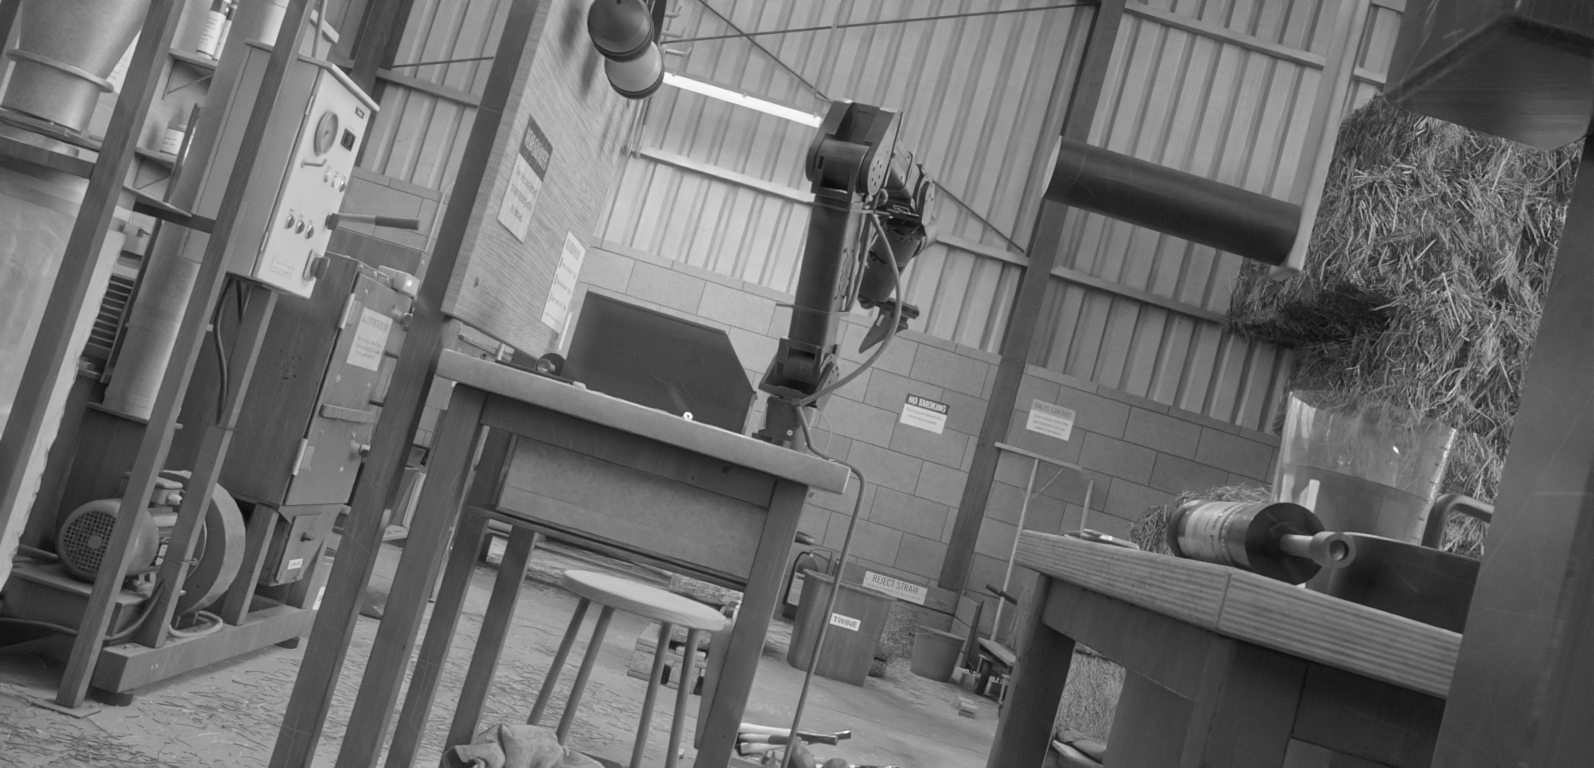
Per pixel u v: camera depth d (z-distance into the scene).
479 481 2.565
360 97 3.530
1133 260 10.976
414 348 1.884
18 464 2.556
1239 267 10.981
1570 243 0.593
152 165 5.211
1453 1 0.573
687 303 10.559
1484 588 0.581
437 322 1.888
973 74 11.094
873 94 11.030
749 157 10.966
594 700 4.952
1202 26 11.026
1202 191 0.557
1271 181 11.060
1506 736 0.534
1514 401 7.705
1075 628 1.163
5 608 3.233
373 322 4.158
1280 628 0.743
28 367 2.566
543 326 2.462
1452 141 8.215
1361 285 8.105
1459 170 8.014
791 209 10.955
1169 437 10.549
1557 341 0.580
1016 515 10.476
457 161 10.917
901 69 11.050
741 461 1.826
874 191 1.939
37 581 3.220
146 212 3.165
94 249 2.600
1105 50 10.788
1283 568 0.834
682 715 2.883
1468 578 0.792
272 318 3.910
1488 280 8.054
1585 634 0.522
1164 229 0.564
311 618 4.556
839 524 10.444
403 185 10.590
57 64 2.828
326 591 1.855
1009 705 1.305
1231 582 0.745
